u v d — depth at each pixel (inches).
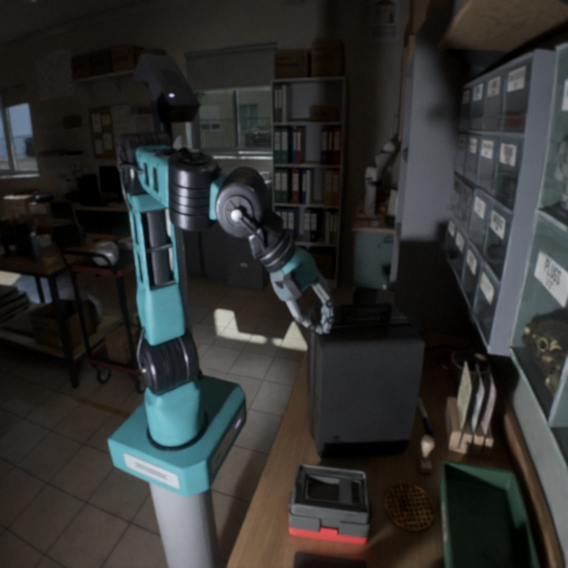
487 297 26.78
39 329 102.22
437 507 27.80
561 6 20.36
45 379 102.80
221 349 117.55
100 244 87.44
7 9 133.12
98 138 187.63
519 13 24.03
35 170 215.38
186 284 38.05
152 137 25.50
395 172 148.97
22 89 197.44
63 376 104.39
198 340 122.68
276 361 111.12
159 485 32.53
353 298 100.86
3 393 96.13
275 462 32.51
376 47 136.13
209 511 38.27
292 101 151.38
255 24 146.81
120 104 177.02
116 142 184.96
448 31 33.14
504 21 26.63
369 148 149.16
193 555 37.72
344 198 158.86
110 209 166.71
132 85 172.46
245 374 105.49
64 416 89.23
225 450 35.16
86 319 106.54
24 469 73.40
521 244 22.66
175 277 30.19
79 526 62.81
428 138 45.73
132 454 32.54
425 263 50.90
